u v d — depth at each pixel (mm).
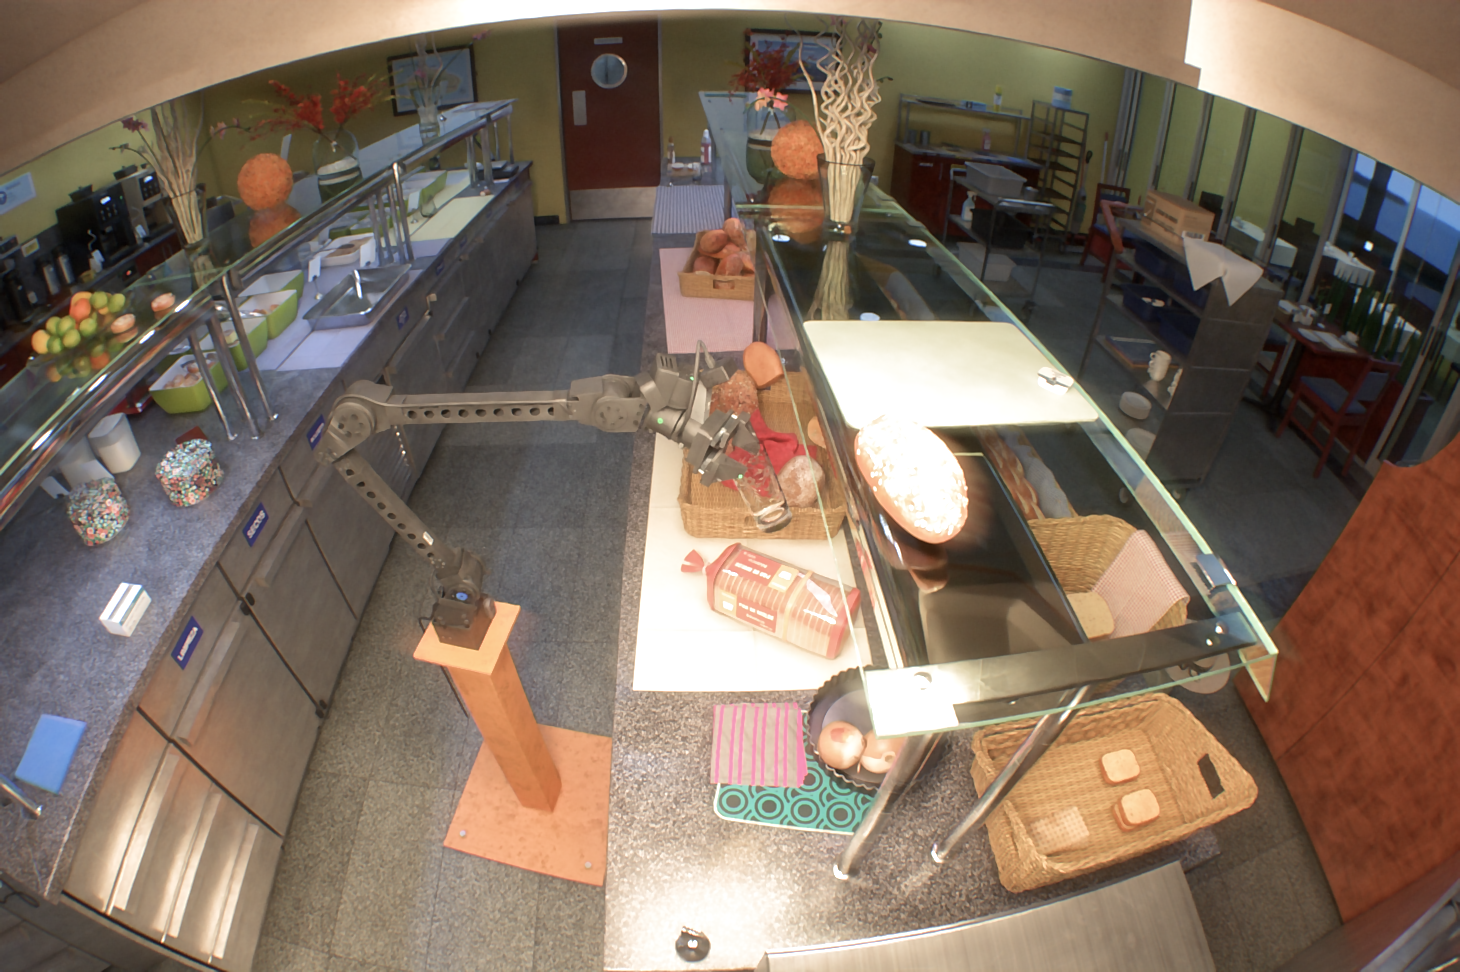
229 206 3755
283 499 1680
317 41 601
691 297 2468
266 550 1571
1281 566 2329
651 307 2394
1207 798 750
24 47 498
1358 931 657
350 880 1422
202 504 1418
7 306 2758
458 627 1152
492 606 1223
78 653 975
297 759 1559
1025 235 4091
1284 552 2401
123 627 1026
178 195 1473
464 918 1385
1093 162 5810
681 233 3136
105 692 915
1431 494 1015
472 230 3502
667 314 2339
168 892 877
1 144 608
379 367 2370
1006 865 753
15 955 618
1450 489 942
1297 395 3021
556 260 5321
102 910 673
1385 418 2796
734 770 960
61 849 617
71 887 619
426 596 2352
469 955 1298
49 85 580
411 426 2671
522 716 1419
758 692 1092
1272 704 1607
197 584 1217
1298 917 1066
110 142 3758
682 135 5741
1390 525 1174
